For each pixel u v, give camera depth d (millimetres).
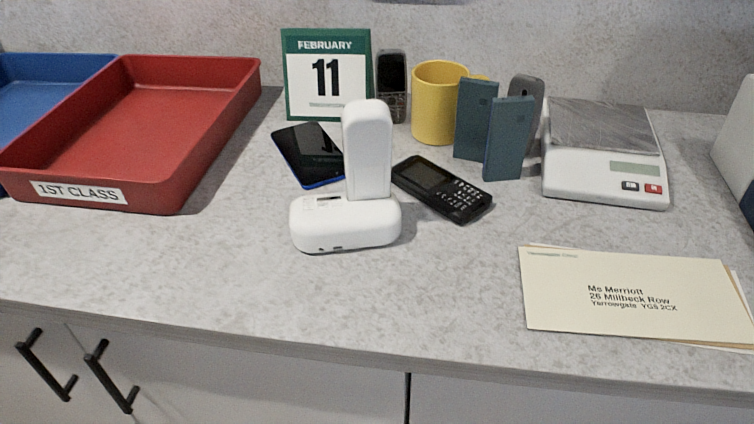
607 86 781
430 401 536
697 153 681
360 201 557
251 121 767
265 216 597
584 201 607
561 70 776
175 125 759
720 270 510
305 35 709
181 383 605
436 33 770
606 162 613
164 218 598
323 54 717
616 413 498
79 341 579
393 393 537
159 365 583
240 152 703
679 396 429
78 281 523
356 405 568
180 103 812
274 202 617
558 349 450
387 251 549
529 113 577
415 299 498
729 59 719
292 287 512
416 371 464
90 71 861
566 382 440
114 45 869
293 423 627
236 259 544
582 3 705
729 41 703
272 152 701
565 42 746
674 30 707
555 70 778
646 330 456
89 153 706
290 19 791
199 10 803
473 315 481
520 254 535
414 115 693
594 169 609
